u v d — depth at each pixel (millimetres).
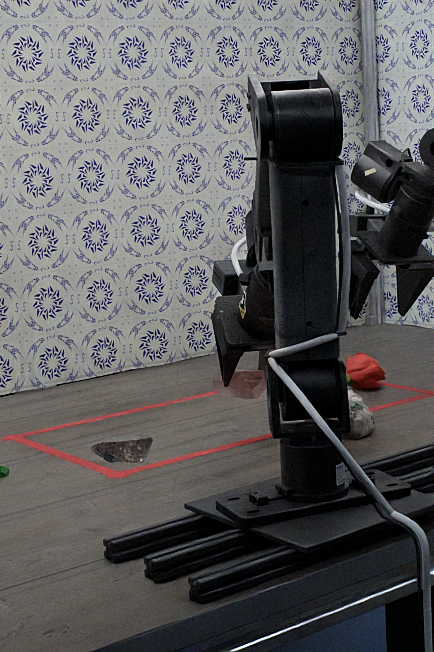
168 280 2093
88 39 1955
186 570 1097
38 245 1938
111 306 2035
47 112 1924
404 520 1099
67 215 1962
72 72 1943
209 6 2094
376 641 2183
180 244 2108
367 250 1710
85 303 1999
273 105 1097
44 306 1956
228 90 2133
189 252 2124
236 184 2165
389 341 2196
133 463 1477
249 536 1140
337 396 1168
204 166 2122
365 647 2161
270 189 1152
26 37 1889
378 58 2318
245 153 2176
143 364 2085
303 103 1097
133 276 2059
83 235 1985
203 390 1871
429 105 2232
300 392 1127
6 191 1894
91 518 1272
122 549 1141
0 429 1693
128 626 986
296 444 1174
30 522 1271
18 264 1919
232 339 1463
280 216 1131
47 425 1701
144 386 1927
